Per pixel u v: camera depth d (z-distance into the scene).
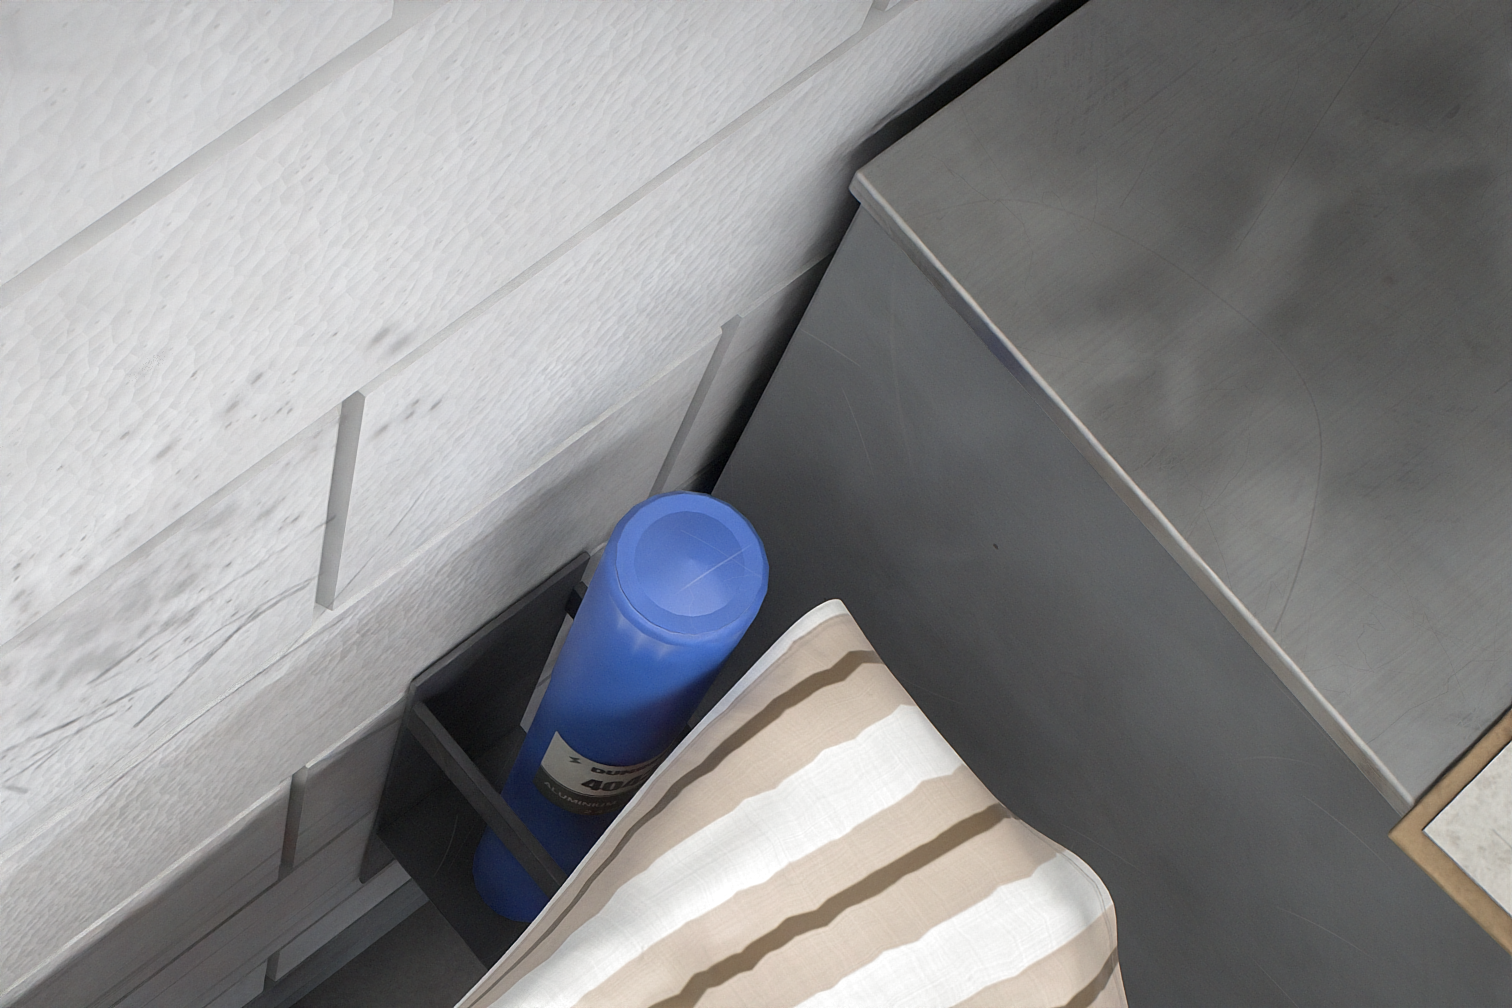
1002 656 1.040
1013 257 0.866
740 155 0.810
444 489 0.908
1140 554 0.905
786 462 1.089
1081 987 0.912
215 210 0.576
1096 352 0.862
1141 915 1.088
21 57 0.463
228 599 0.842
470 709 1.268
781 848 0.902
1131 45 0.886
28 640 0.739
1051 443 0.906
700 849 0.893
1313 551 0.852
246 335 0.653
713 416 1.105
